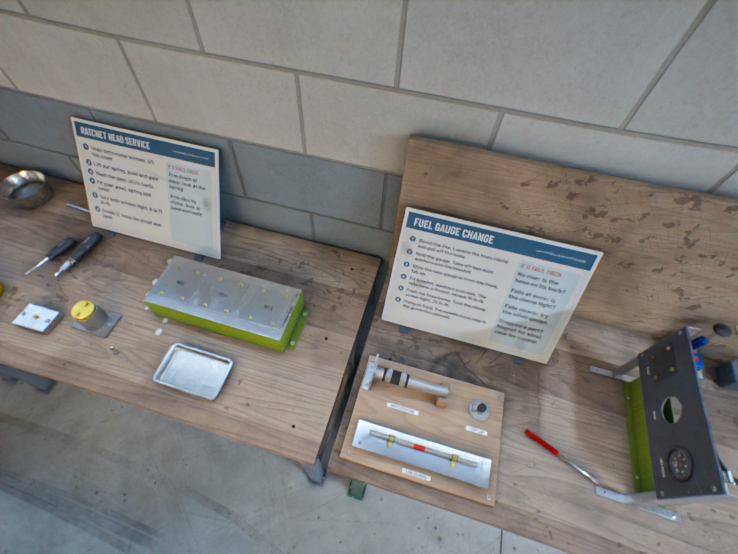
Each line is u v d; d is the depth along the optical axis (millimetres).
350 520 1561
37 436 1716
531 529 795
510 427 905
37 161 1303
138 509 1570
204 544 1509
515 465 860
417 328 1030
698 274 835
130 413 1775
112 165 1088
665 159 700
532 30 600
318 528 1544
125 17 784
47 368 962
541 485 839
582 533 794
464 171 796
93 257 1150
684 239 775
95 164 1100
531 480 844
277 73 784
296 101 824
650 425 795
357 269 1145
